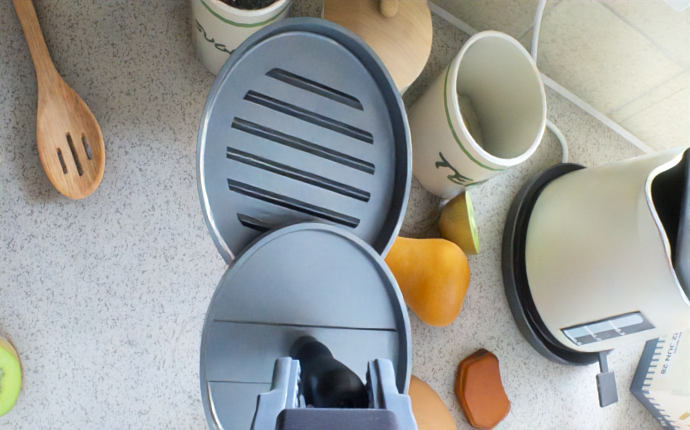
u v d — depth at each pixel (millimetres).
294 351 296
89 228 514
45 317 494
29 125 510
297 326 301
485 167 507
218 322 288
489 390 580
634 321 486
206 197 305
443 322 545
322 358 259
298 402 239
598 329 529
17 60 514
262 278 295
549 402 617
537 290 579
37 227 501
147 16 553
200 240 540
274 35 309
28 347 486
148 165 536
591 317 526
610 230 481
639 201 445
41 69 506
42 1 527
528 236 594
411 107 604
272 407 212
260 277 295
